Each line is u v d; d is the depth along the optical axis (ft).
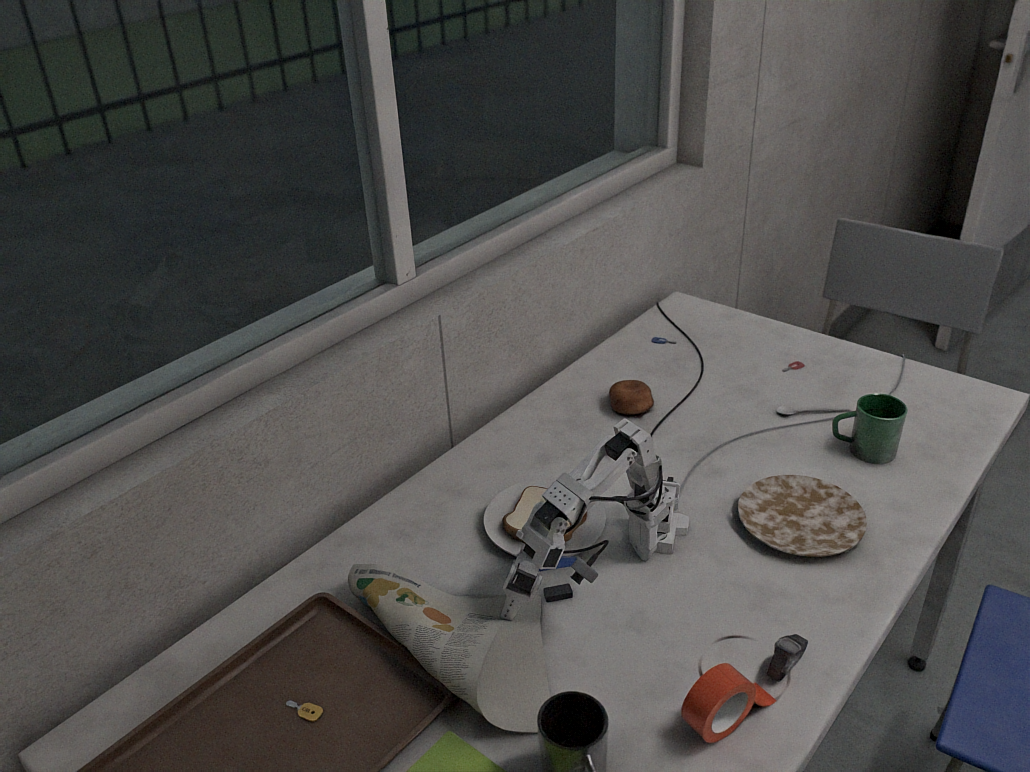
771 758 3.560
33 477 3.768
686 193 6.879
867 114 9.354
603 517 4.733
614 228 6.242
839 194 9.465
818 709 3.741
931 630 6.610
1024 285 12.106
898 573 4.370
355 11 4.349
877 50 9.000
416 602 4.141
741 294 8.307
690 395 5.776
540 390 5.913
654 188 6.621
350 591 4.453
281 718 3.824
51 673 3.871
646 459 4.090
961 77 11.587
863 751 6.323
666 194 6.647
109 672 4.111
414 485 5.137
